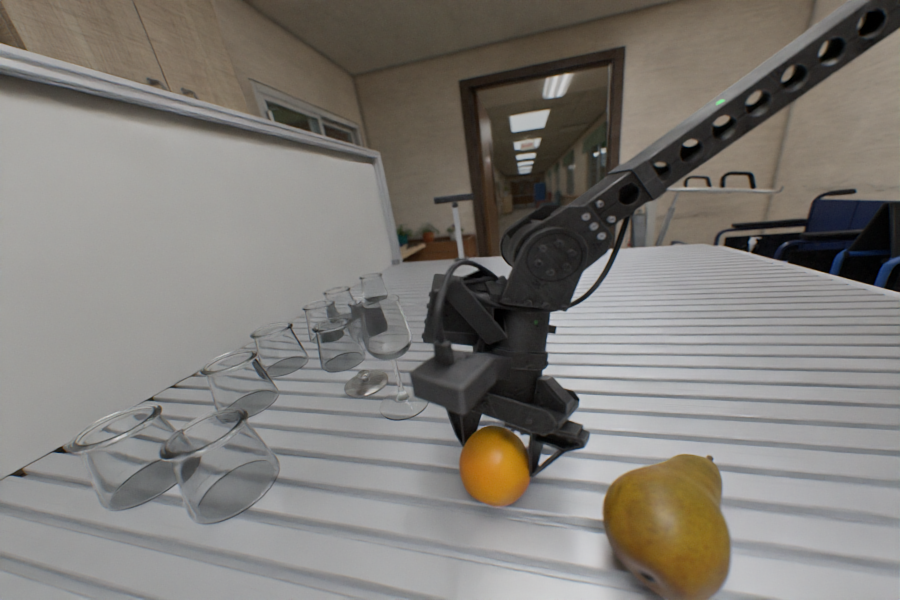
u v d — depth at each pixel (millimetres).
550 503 259
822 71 206
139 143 501
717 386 378
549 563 220
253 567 245
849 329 471
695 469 227
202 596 221
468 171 2641
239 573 233
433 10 1797
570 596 199
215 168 623
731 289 681
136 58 840
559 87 3200
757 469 272
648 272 872
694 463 236
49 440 392
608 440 316
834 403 337
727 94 223
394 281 1097
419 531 248
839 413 318
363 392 437
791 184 2081
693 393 371
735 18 1947
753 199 2293
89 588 243
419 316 726
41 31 674
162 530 273
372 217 1252
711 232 2434
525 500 264
